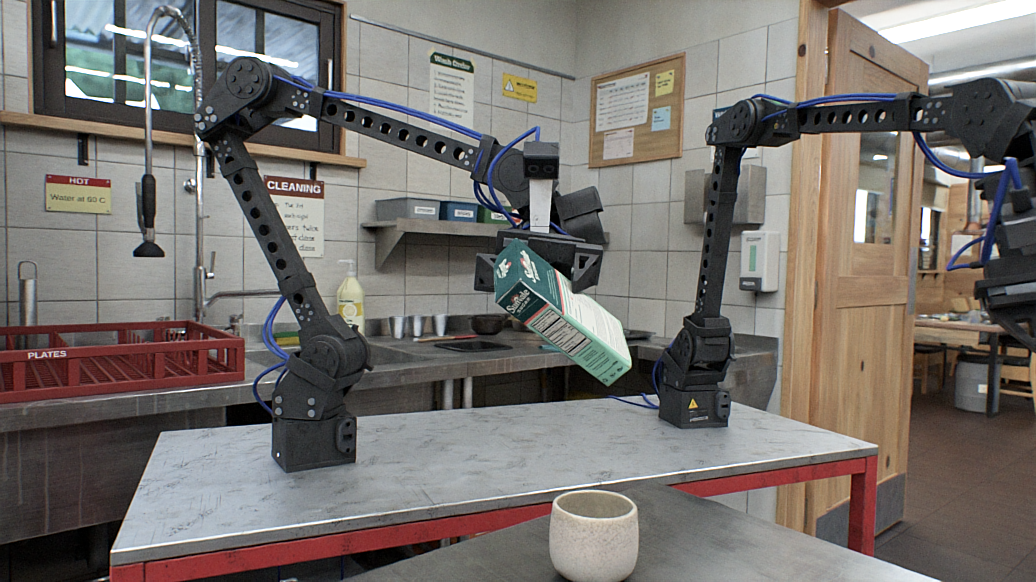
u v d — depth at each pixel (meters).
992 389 5.106
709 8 2.481
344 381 0.900
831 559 0.663
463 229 2.350
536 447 1.015
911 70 2.747
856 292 2.506
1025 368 5.342
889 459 2.851
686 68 2.557
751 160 2.347
